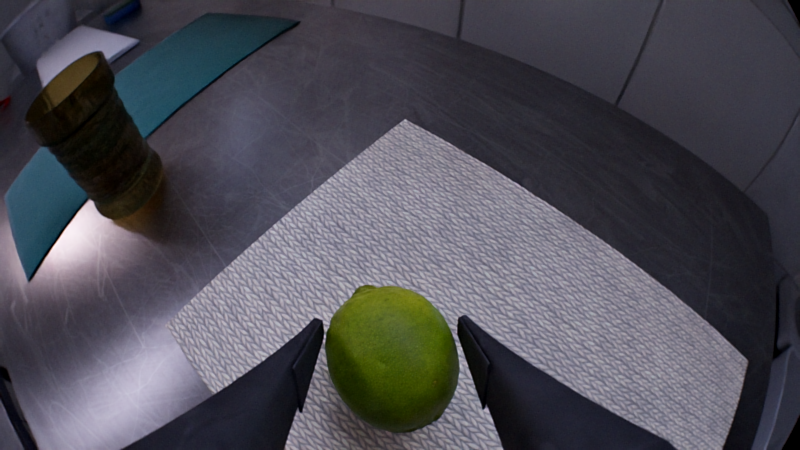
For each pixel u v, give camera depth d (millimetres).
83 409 139
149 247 211
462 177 238
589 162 254
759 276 184
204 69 341
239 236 217
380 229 214
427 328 128
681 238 211
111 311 182
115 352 166
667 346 162
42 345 158
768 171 199
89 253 207
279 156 257
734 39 157
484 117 282
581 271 195
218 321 179
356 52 346
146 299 189
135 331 176
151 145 273
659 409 140
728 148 231
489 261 201
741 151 219
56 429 123
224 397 72
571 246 206
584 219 222
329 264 201
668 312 175
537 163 252
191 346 170
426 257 203
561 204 230
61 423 127
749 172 222
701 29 181
